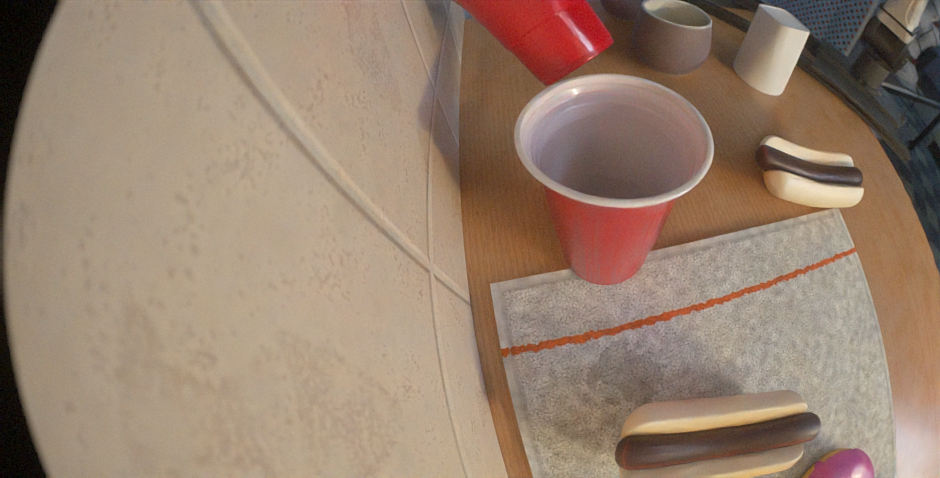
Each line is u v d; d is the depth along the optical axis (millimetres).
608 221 153
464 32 384
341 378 67
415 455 91
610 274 217
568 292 240
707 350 224
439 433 118
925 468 148
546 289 241
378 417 79
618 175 232
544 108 166
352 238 91
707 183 281
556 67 192
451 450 123
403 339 115
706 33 269
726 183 282
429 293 158
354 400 70
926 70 996
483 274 249
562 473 191
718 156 294
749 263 249
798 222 264
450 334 175
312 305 63
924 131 1219
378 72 116
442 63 248
